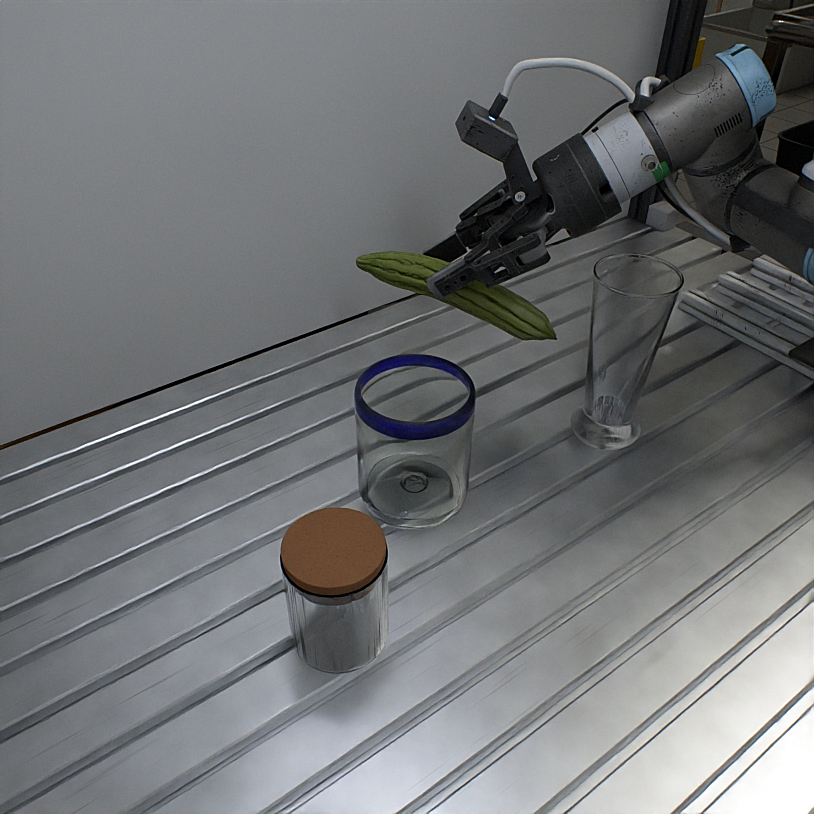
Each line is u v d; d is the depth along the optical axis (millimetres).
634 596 548
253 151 664
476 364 766
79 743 459
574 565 569
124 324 674
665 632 524
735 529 599
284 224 720
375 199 769
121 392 708
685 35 876
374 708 478
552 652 511
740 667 504
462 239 708
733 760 462
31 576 554
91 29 542
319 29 643
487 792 439
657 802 436
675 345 797
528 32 777
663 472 648
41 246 598
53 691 485
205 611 533
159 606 536
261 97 643
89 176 593
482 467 650
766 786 444
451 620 544
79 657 504
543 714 490
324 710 477
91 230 615
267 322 767
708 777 448
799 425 698
